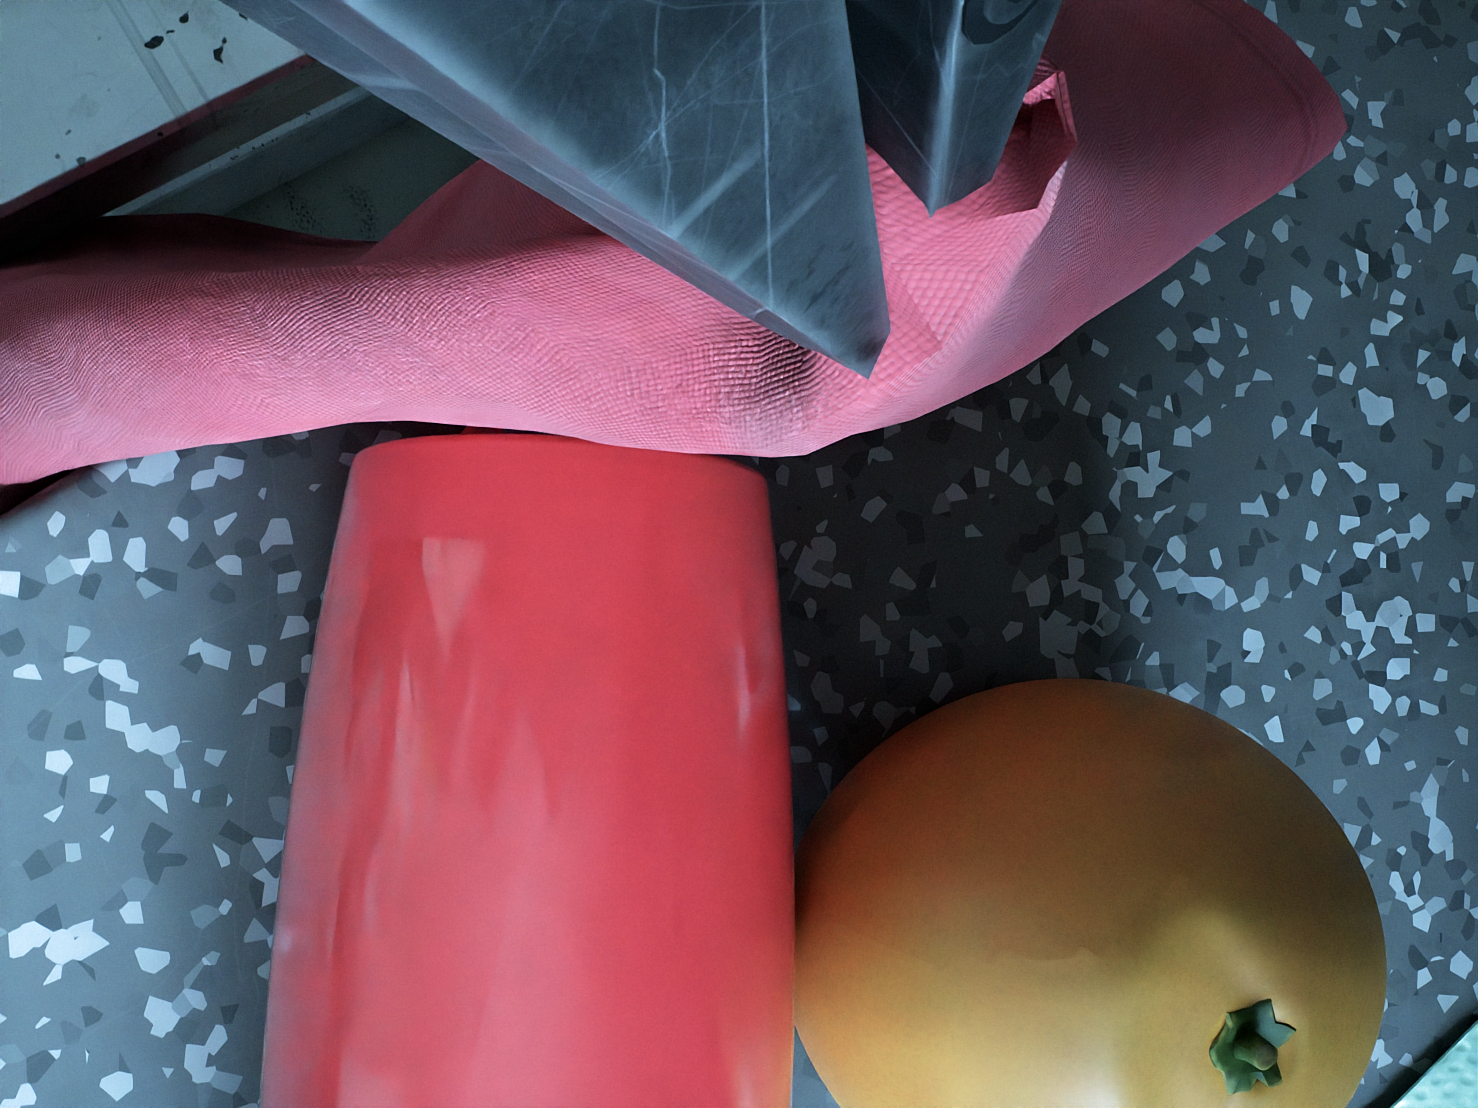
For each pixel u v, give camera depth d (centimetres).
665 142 5.5
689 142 5.6
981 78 7.1
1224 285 18.9
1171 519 18.6
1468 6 19.9
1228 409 18.9
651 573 13.0
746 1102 13.0
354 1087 12.4
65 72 26.9
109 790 15.4
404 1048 12.3
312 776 13.3
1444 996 19.6
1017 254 8.1
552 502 12.9
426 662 12.8
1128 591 18.5
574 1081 12.2
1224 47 14.4
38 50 26.8
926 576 17.8
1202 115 13.4
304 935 13.0
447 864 12.4
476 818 12.4
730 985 12.9
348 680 13.2
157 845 15.5
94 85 27.0
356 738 13.0
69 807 15.3
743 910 13.1
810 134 6.2
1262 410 19.0
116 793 15.4
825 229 6.8
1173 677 18.6
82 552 15.4
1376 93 19.5
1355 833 19.3
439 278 10.0
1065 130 7.9
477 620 12.7
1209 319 18.8
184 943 15.6
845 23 5.9
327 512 16.0
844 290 7.4
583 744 12.6
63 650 15.3
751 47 5.5
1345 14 19.4
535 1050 12.2
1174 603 18.6
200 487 15.7
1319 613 19.2
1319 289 19.3
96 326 12.5
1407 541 19.5
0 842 15.2
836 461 17.5
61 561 15.3
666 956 12.6
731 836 13.1
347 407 11.3
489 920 12.3
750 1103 13.1
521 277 9.7
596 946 12.4
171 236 29.8
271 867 15.8
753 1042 13.1
